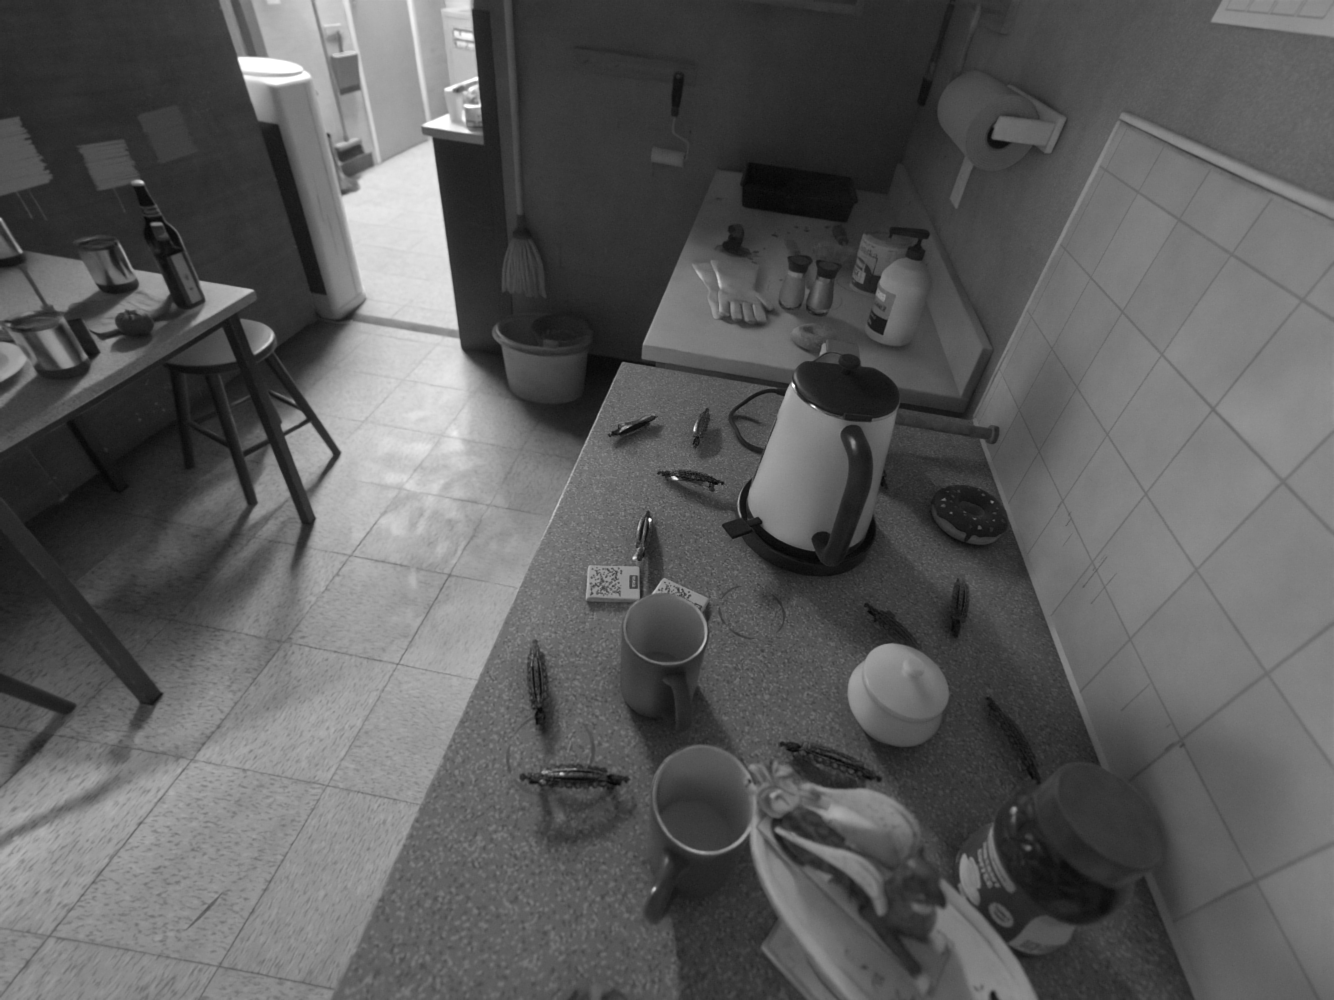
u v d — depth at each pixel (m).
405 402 2.457
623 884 0.493
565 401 2.553
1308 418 0.466
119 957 1.133
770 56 1.929
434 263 3.465
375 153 4.635
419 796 1.366
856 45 1.879
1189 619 0.538
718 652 0.665
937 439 1.012
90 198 1.820
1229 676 0.491
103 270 1.385
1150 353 0.647
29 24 1.632
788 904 0.392
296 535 1.891
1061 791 0.416
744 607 0.715
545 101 2.105
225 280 2.306
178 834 1.276
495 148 2.216
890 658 0.591
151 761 1.375
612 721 0.595
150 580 1.723
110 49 1.817
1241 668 0.483
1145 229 0.694
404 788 1.375
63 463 1.867
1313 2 0.549
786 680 0.647
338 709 1.496
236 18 3.337
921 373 1.176
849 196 1.849
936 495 0.854
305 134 2.488
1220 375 0.552
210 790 1.340
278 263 2.545
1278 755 0.445
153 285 1.470
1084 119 0.894
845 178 1.980
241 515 1.932
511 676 0.621
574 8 1.933
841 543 0.656
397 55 4.722
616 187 2.241
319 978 1.128
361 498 2.036
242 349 1.544
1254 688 0.470
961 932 0.392
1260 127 0.577
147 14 1.902
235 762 1.386
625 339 2.616
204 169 2.151
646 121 2.094
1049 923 0.442
